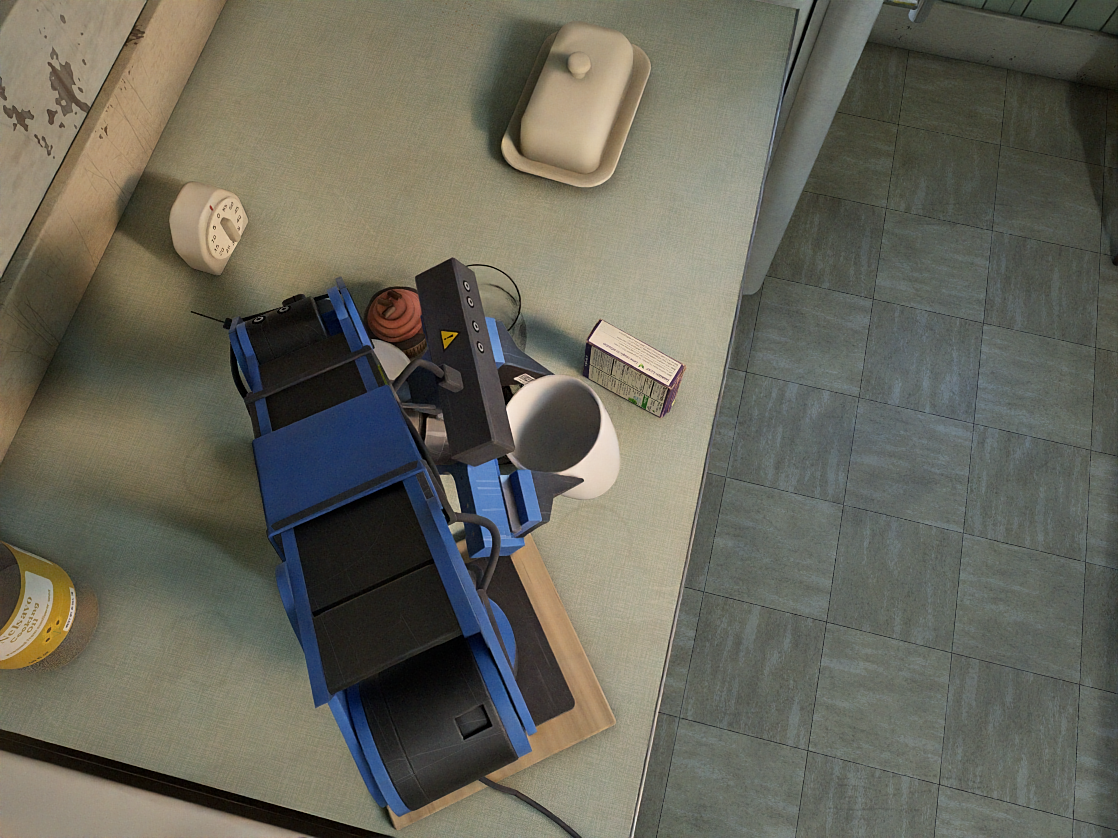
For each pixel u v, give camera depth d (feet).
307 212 3.042
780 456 5.920
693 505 2.700
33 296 2.693
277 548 1.266
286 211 3.043
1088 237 6.512
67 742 2.457
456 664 1.199
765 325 6.249
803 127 4.070
